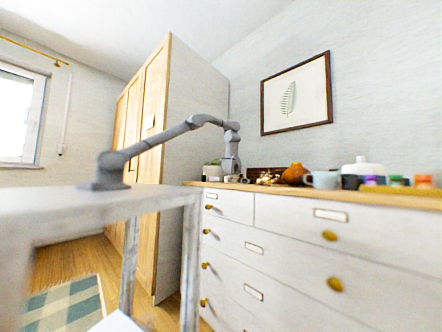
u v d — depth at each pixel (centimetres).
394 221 30.1
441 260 26.1
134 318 57.2
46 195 26.7
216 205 63.9
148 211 30.0
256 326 47.4
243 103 118.7
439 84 56.2
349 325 33.2
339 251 35.8
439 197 30.7
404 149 60.6
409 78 61.4
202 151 102.8
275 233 46.3
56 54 141.6
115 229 125.8
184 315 42.1
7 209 16.6
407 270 28.5
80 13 107.3
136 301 76.8
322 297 36.8
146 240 84.1
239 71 124.6
